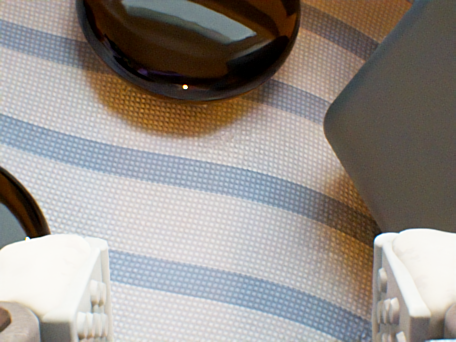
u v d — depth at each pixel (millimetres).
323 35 314
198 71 277
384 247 122
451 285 109
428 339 107
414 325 106
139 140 287
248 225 283
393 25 319
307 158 295
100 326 120
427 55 228
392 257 119
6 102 284
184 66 277
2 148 278
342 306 278
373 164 253
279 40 287
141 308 268
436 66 227
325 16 317
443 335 106
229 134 294
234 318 271
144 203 280
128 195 280
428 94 231
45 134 283
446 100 227
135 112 291
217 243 279
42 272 115
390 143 246
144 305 268
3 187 254
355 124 255
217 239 279
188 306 270
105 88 292
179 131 291
